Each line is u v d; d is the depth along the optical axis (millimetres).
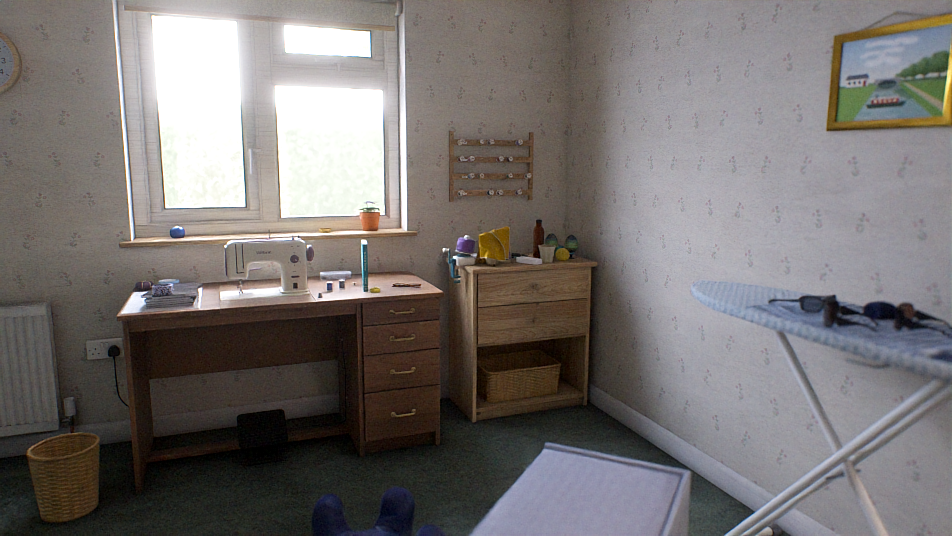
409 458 2961
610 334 3450
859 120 2046
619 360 3383
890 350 1544
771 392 2445
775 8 2333
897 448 1993
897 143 1942
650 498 1629
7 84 2727
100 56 2867
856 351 1615
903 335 1670
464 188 3576
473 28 3461
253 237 3183
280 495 2633
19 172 2821
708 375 2761
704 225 2735
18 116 2790
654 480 1720
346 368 3186
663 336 3032
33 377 2868
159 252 3069
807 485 1940
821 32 2163
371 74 3435
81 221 2934
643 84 3071
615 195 3337
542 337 3443
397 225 3608
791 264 2327
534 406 3508
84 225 2940
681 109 2830
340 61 3353
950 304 1825
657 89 2976
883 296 2009
